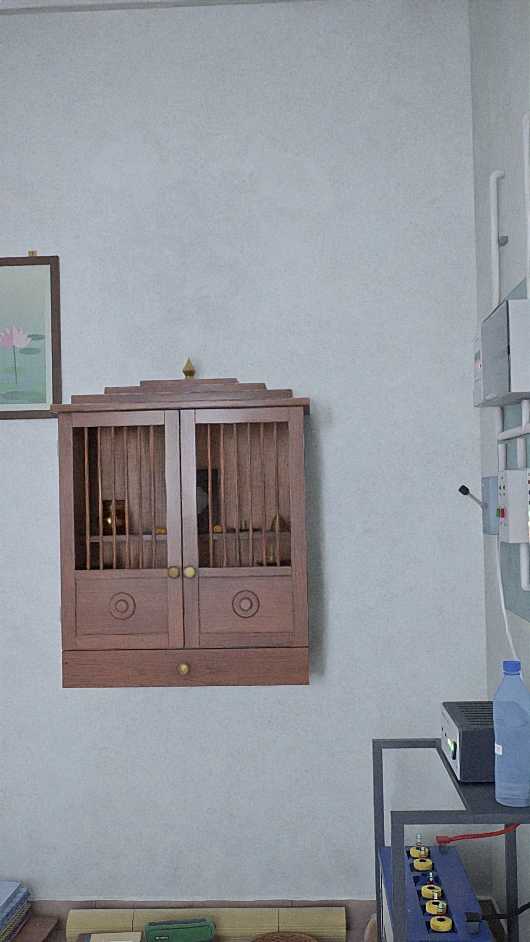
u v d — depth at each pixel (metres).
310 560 2.931
